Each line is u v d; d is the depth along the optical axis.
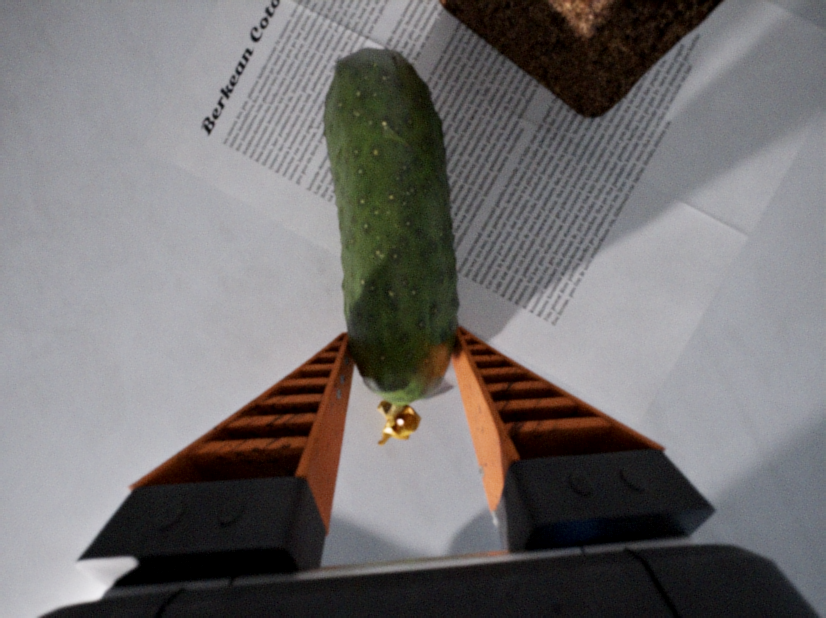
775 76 0.123
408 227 0.086
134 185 0.140
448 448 0.132
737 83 0.124
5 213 0.144
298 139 0.135
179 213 0.139
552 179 0.129
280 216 0.136
